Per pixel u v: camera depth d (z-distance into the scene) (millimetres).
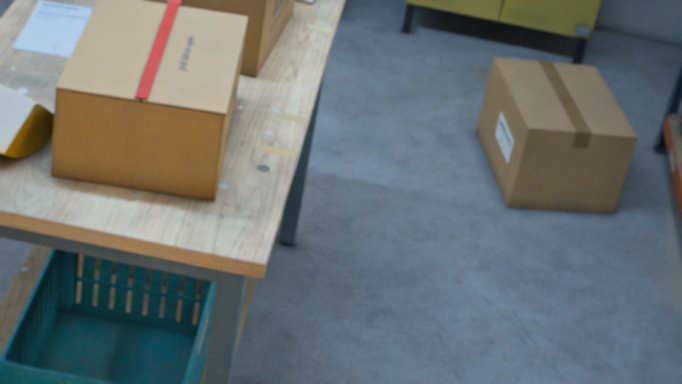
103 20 2097
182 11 2170
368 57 4332
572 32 4434
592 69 3907
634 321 3295
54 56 2299
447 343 3102
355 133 3887
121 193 1967
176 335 2678
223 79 1990
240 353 2953
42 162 2004
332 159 3739
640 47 4766
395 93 4144
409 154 3832
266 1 2263
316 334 3054
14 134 1955
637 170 3969
